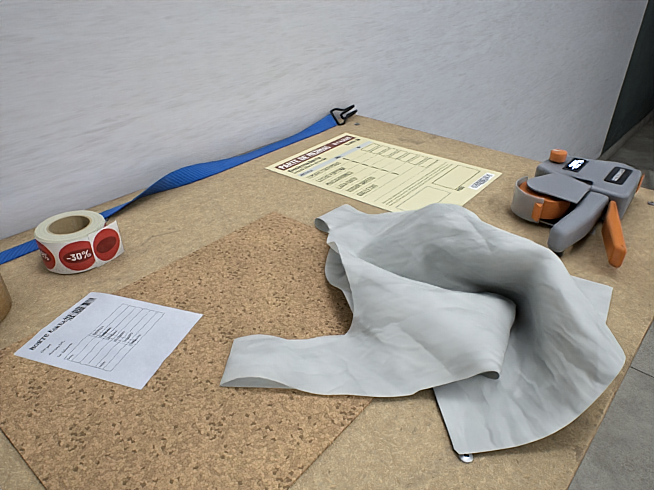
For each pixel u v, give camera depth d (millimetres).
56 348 426
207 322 455
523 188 619
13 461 337
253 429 356
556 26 1676
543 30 1604
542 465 333
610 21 2116
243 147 825
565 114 2104
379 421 364
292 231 596
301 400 378
